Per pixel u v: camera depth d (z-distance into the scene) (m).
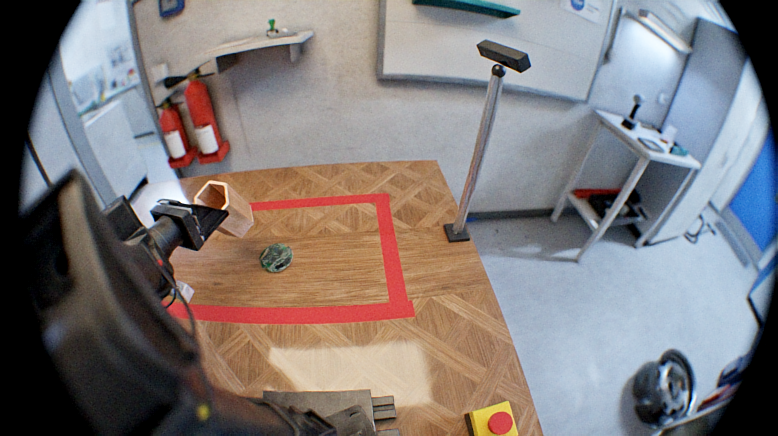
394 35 0.896
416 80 1.089
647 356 0.977
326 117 1.154
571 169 1.570
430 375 0.434
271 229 0.673
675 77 1.053
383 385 0.416
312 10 0.811
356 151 1.304
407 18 0.852
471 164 0.557
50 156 0.601
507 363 0.450
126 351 0.050
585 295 1.336
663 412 0.595
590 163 1.552
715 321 1.011
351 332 0.490
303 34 0.757
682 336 1.011
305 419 0.232
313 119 1.149
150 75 0.780
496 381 0.423
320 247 0.643
